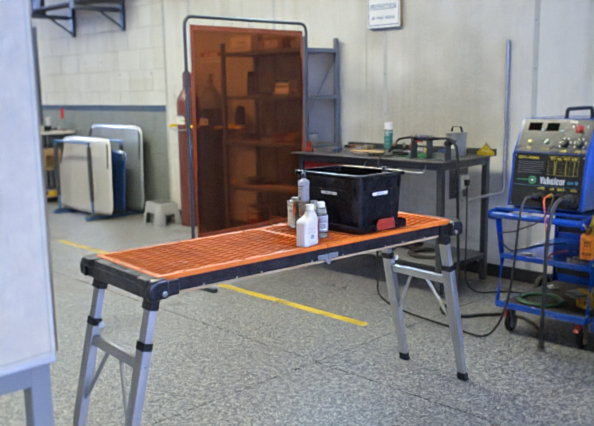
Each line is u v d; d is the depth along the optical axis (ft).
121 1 25.045
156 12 24.870
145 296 7.233
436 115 17.458
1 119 5.125
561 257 12.653
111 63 27.299
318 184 9.700
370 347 12.449
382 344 12.584
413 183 18.204
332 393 10.599
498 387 10.705
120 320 14.168
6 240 5.245
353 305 14.871
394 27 17.980
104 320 14.186
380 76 18.486
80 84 29.118
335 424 9.620
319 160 17.178
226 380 11.144
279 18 20.749
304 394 10.582
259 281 16.865
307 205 8.640
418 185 18.104
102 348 8.059
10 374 5.443
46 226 5.493
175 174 25.347
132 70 26.396
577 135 11.887
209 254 8.381
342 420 9.732
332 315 14.237
